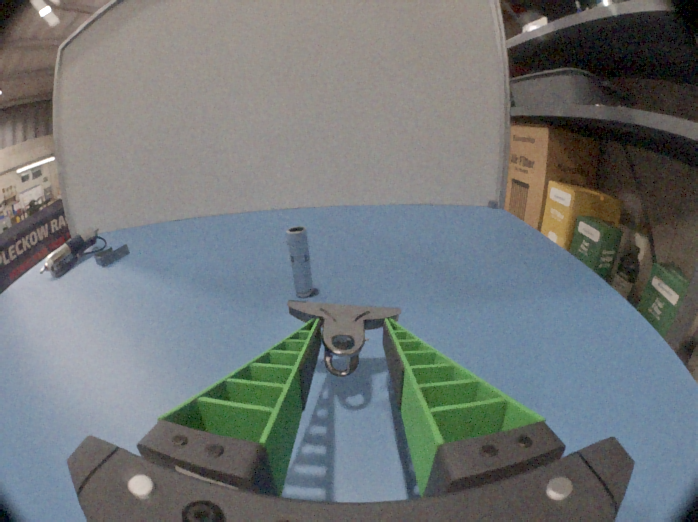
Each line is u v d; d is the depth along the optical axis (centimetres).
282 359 11.2
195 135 53.6
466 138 53.3
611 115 28.1
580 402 13.0
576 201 51.5
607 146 56.2
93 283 33.0
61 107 41.8
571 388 14.4
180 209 62.4
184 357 20.2
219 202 61.7
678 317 17.4
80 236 44.8
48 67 190.3
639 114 20.4
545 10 50.4
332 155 56.6
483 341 20.8
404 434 14.2
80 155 52.1
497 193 58.1
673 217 32.2
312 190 60.4
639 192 45.7
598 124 43.8
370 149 55.8
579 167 59.6
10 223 247.5
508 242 39.9
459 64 45.0
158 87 46.4
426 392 8.2
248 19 40.2
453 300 26.6
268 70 47.1
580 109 36.9
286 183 59.7
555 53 49.0
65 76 36.0
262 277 32.8
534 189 68.8
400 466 12.2
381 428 14.7
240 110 51.4
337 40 43.9
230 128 53.3
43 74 186.7
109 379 16.4
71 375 15.4
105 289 31.1
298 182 59.6
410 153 55.8
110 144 52.1
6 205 241.2
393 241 41.3
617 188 56.2
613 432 9.5
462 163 56.1
